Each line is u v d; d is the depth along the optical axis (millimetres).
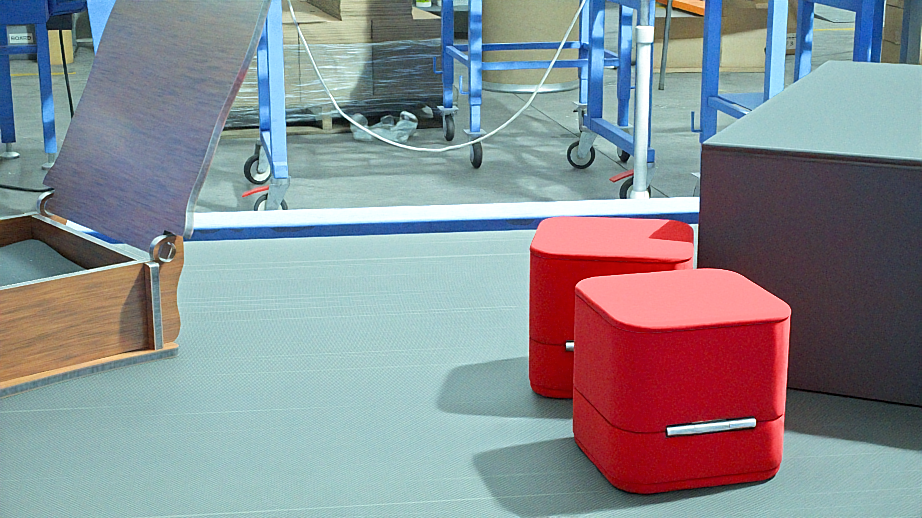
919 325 536
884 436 517
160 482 480
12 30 7836
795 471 487
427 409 543
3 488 475
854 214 536
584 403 493
